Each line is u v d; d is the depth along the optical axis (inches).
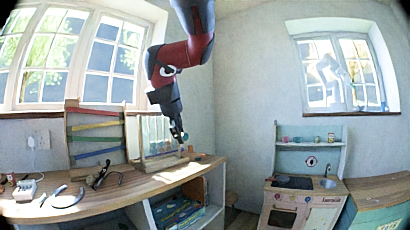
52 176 8.99
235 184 48.44
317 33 33.40
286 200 25.76
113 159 19.27
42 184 5.90
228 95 49.69
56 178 9.12
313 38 35.56
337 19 20.99
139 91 36.64
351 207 12.95
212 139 52.44
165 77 13.41
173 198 30.80
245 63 44.79
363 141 20.33
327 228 16.76
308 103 40.64
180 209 23.50
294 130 34.82
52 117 12.06
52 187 6.83
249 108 44.85
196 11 7.46
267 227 27.93
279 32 35.62
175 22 35.89
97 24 21.61
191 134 42.80
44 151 9.88
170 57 12.09
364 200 10.31
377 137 16.36
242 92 46.20
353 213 11.03
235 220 39.68
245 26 43.21
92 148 16.17
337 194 17.22
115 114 19.13
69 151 12.54
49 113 10.92
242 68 45.65
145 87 37.62
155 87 13.96
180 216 21.10
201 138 46.90
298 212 23.29
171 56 12.05
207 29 9.23
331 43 30.85
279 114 38.60
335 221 15.88
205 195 28.18
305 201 22.65
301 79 41.08
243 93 45.98
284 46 35.44
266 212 28.71
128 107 33.84
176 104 15.85
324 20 25.06
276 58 37.75
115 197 10.46
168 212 22.07
